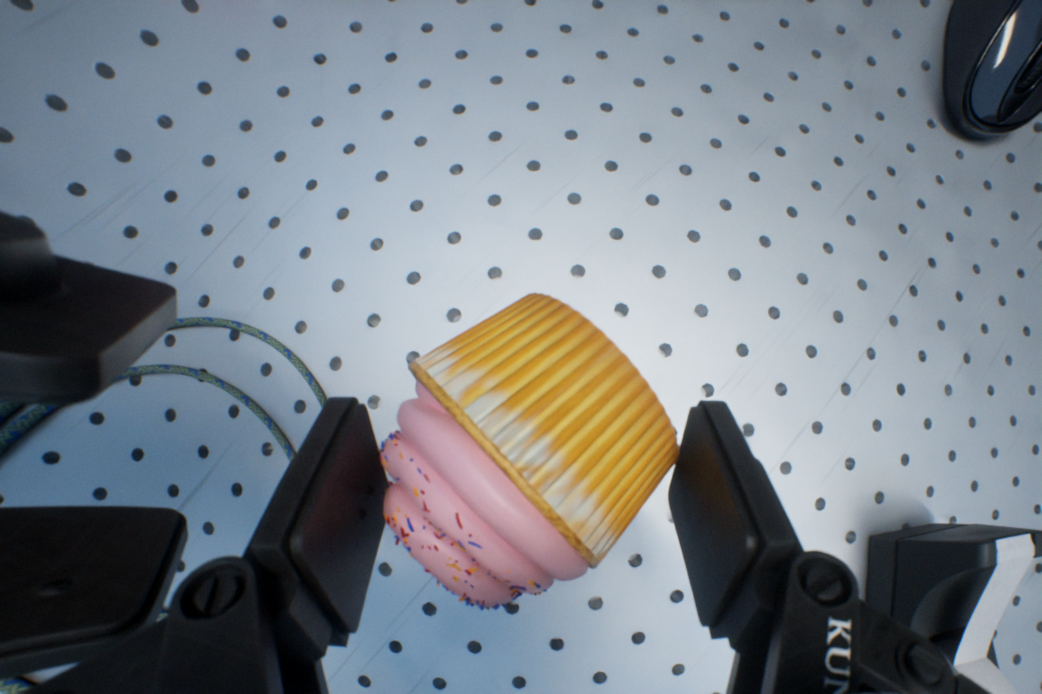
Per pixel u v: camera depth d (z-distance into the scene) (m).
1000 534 0.145
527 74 0.190
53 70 0.171
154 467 0.172
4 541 0.067
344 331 0.181
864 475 0.202
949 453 0.212
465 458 0.076
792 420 0.199
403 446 0.083
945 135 0.212
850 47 0.207
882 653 0.060
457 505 0.077
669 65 0.197
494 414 0.076
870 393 0.203
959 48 0.204
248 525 0.176
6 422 0.167
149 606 0.068
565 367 0.082
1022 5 0.181
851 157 0.205
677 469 0.105
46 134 0.170
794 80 0.207
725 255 0.197
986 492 0.210
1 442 0.164
